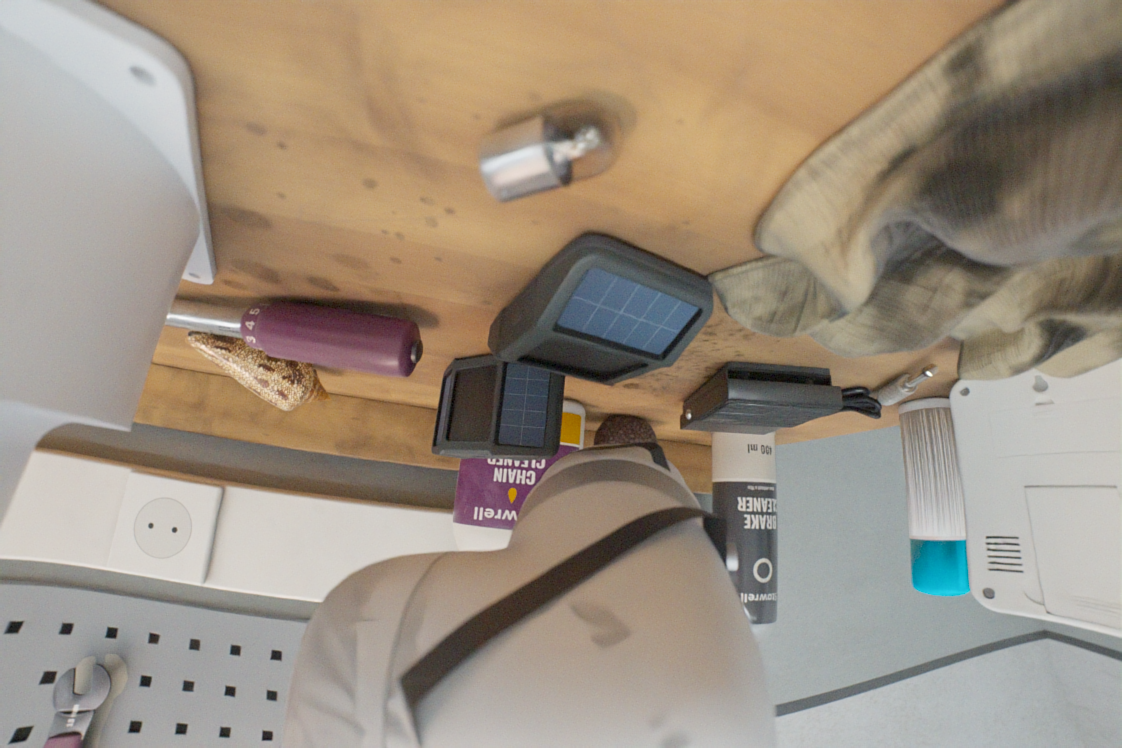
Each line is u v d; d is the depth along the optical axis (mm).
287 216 126
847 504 587
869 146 78
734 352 208
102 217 77
